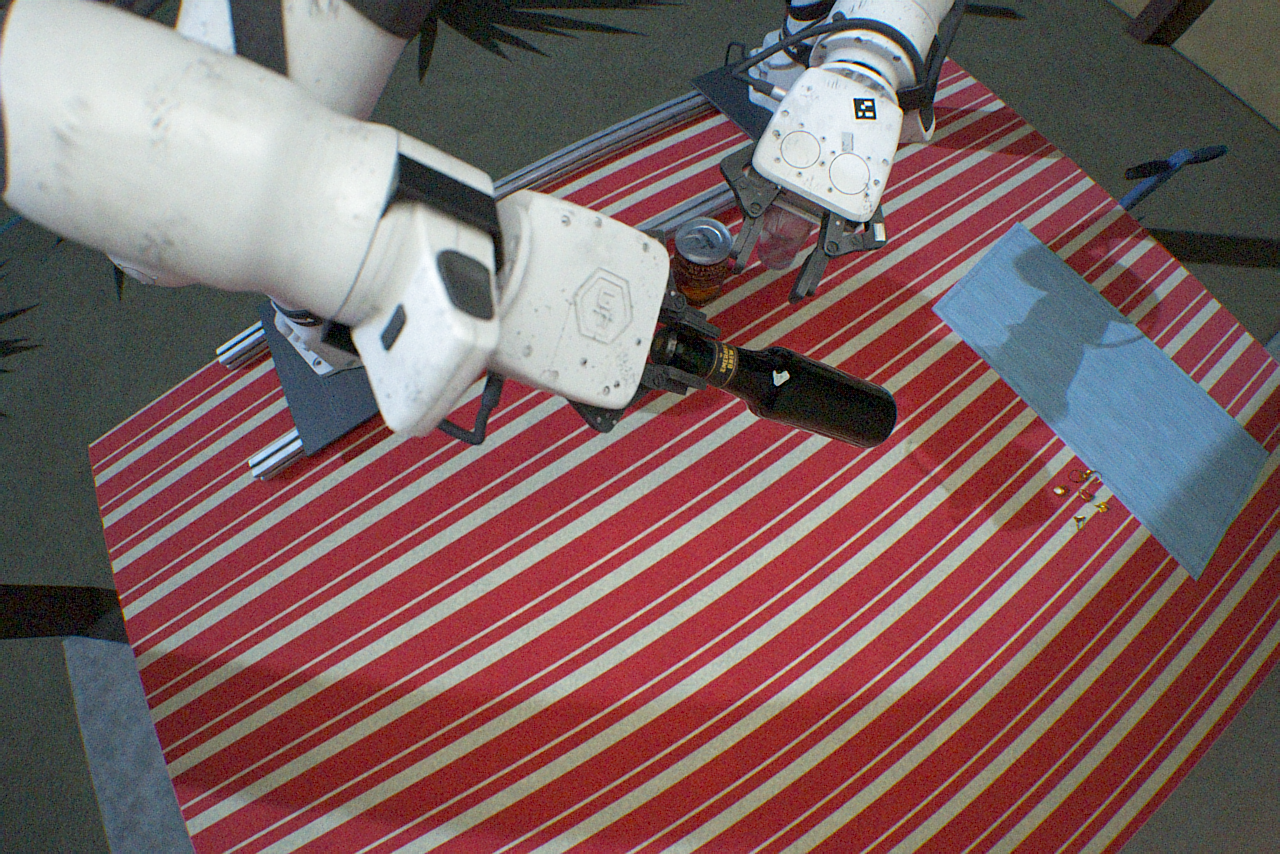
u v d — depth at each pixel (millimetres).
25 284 1981
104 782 1290
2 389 1792
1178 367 696
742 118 840
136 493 697
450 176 200
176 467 709
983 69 2162
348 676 606
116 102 122
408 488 687
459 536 664
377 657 614
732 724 576
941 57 314
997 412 688
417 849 536
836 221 359
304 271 179
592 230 262
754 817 538
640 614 625
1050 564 614
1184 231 1820
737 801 545
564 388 272
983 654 583
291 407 694
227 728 584
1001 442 673
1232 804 494
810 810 537
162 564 659
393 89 2224
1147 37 2216
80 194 127
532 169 826
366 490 688
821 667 592
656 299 297
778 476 673
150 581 651
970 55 2198
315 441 675
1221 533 608
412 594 640
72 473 1647
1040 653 578
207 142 138
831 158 346
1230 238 1804
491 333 182
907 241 789
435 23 2395
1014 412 687
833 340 734
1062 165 843
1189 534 611
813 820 533
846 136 343
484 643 618
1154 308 736
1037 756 537
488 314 185
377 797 557
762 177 394
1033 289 751
